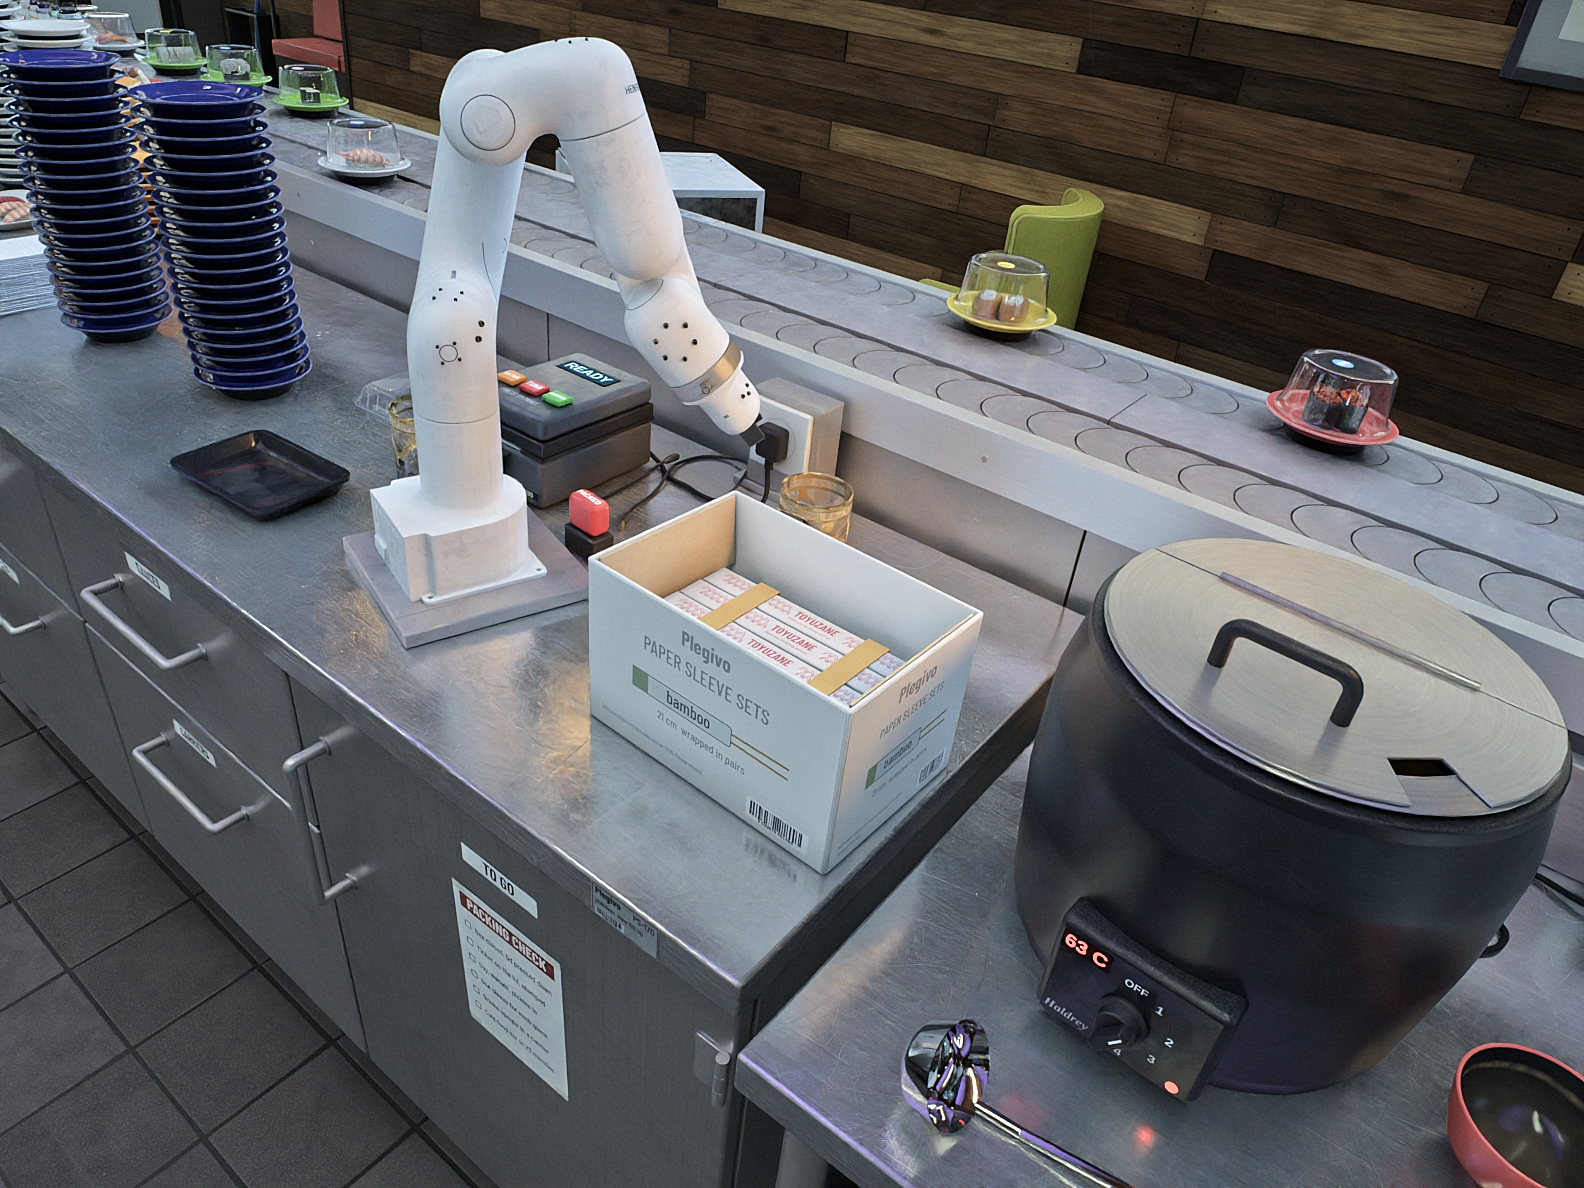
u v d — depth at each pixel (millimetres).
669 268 962
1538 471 2903
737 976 738
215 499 1197
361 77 5377
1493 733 647
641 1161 983
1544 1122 706
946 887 863
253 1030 1609
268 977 1690
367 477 1272
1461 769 614
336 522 1181
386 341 1631
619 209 911
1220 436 1210
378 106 5377
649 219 920
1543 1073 706
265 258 1339
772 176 4082
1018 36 3309
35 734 2081
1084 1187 665
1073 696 727
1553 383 2801
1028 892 805
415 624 1010
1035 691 1050
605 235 930
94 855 1852
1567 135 2577
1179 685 657
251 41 7881
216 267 1303
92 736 1672
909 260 3862
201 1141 1461
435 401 973
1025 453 1144
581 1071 985
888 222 3856
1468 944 640
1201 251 3230
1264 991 654
